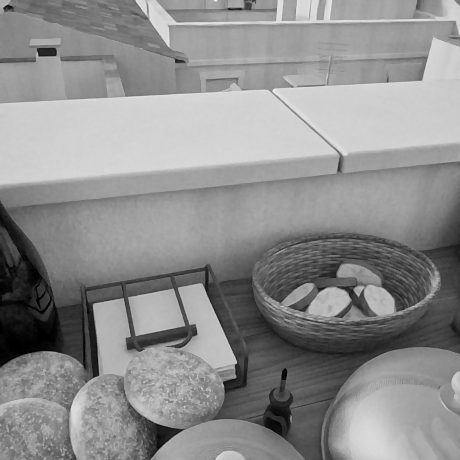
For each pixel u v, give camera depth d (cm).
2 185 54.7
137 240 66.9
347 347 61.4
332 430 49.3
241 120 74.8
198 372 50.4
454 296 74.1
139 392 46.1
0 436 42.2
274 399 49.6
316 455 51.2
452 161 71.6
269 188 68.3
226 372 56.9
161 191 60.7
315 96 86.2
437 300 73.2
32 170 57.8
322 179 70.0
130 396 46.8
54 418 43.9
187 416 45.7
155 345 59.0
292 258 72.4
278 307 58.8
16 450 42.4
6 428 42.4
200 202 66.3
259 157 63.3
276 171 63.8
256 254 74.5
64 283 67.5
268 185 67.9
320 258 74.2
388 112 80.1
